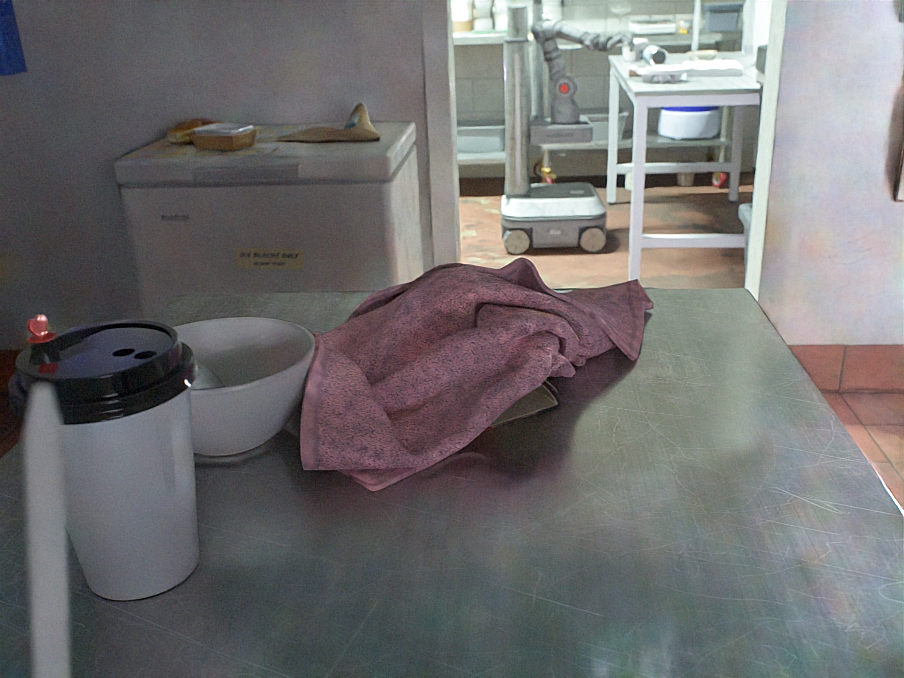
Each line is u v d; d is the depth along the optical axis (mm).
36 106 2553
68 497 458
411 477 596
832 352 2657
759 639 441
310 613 471
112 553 471
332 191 2001
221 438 602
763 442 621
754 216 2628
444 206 2561
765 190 2504
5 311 2812
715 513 543
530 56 5423
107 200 2646
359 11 2390
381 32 2406
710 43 5320
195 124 2160
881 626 446
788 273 2577
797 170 2465
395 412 661
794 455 604
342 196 2003
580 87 5471
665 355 767
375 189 1992
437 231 2592
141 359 449
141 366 438
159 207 2045
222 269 2092
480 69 5473
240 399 583
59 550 205
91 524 462
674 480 580
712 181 5216
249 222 2043
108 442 440
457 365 645
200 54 2464
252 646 450
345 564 510
